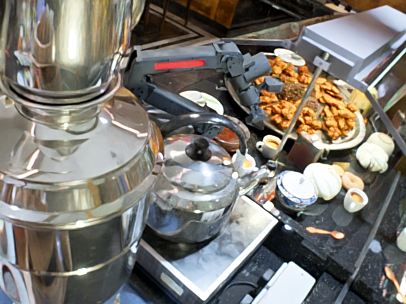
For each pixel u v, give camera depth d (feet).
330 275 2.769
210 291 2.286
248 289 2.736
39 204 0.921
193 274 2.354
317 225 3.183
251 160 3.404
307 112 4.118
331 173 3.379
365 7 10.668
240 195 2.642
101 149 1.024
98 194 0.986
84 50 0.808
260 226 2.825
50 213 0.933
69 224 0.945
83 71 0.849
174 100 3.055
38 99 0.908
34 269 1.110
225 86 4.743
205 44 13.329
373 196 3.715
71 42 0.780
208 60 2.836
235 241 2.654
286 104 4.143
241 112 4.340
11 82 0.922
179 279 2.310
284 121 4.154
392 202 3.715
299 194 3.024
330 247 3.008
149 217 2.393
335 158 4.092
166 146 2.406
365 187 3.804
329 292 2.637
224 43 2.910
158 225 2.376
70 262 1.104
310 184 3.164
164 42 12.619
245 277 2.818
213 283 2.338
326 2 10.789
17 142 0.950
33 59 0.785
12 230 0.966
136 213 1.169
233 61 2.841
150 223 2.416
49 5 0.712
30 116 0.975
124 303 2.406
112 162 1.019
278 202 3.153
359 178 3.907
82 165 0.972
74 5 0.729
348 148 4.339
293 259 3.001
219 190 2.320
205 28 14.663
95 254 1.134
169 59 2.762
